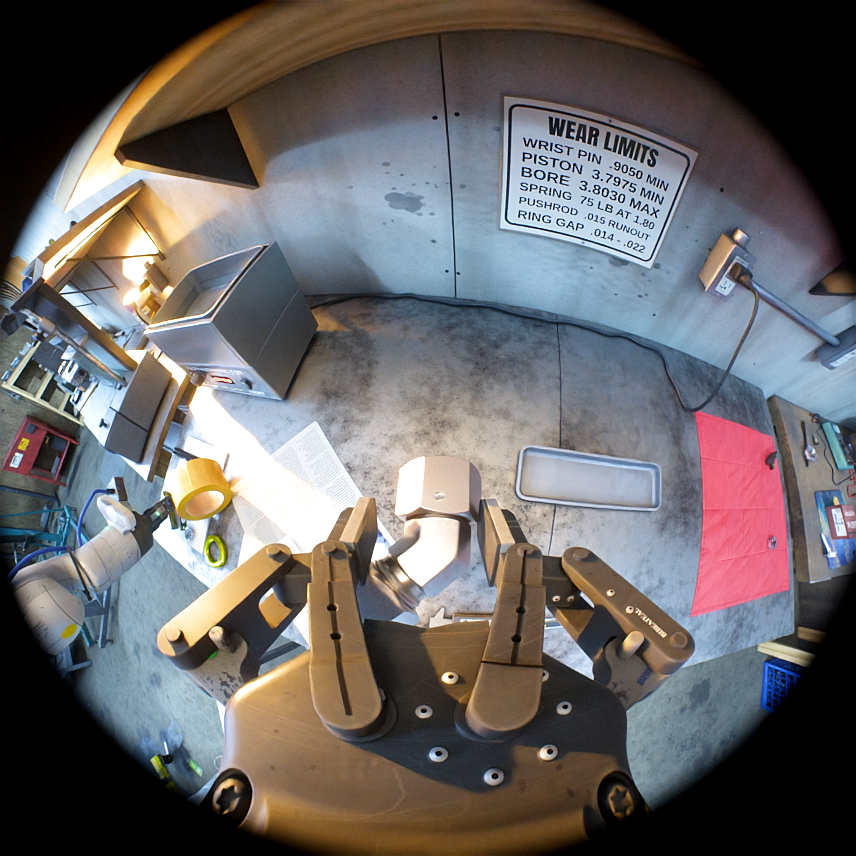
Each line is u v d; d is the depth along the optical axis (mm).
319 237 434
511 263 429
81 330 235
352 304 542
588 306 461
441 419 421
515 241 385
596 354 449
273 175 291
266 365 385
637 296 391
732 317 297
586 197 264
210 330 272
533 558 79
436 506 117
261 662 510
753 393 376
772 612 165
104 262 384
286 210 369
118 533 191
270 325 373
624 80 89
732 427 354
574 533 335
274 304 369
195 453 429
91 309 644
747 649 518
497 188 303
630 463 354
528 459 384
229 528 369
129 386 384
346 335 506
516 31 78
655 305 388
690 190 165
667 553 293
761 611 177
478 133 222
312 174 301
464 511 117
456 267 466
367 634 52
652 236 268
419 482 123
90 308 635
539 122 180
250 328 332
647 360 437
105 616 763
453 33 90
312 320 483
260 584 61
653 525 318
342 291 571
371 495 382
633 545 312
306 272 524
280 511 379
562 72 107
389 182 320
